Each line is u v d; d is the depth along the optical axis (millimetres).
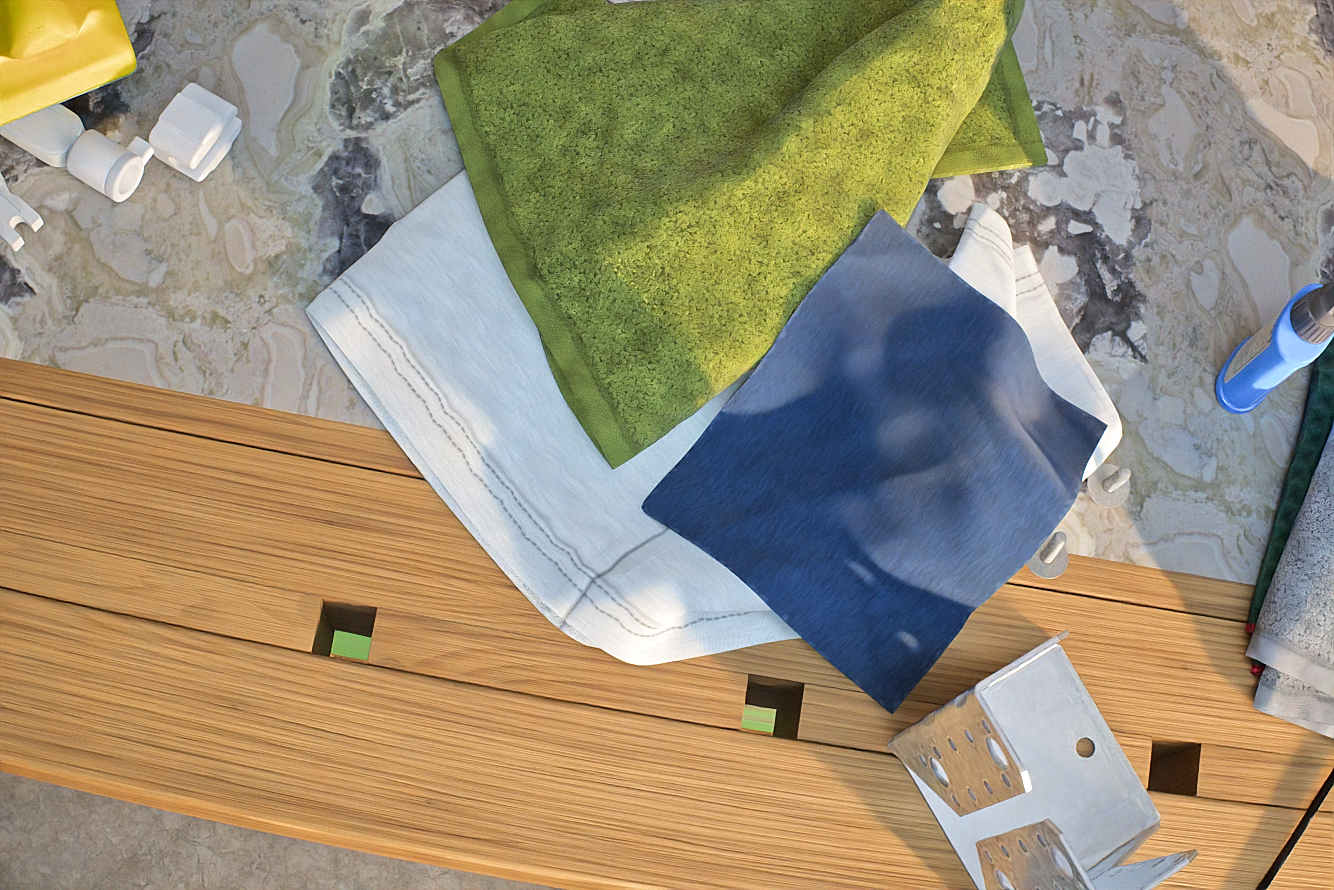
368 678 629
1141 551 687
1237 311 727
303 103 694
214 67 693
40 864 1397
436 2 716
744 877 627
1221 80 762
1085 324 714
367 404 660
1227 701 674
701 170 667
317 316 661
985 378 658
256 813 608
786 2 718
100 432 641
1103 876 600
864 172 676
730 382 656
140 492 637
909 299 671
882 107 680
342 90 698
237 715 618
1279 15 780
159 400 649
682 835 629
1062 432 677
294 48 701
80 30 658
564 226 662
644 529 648
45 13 622
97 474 636
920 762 618
